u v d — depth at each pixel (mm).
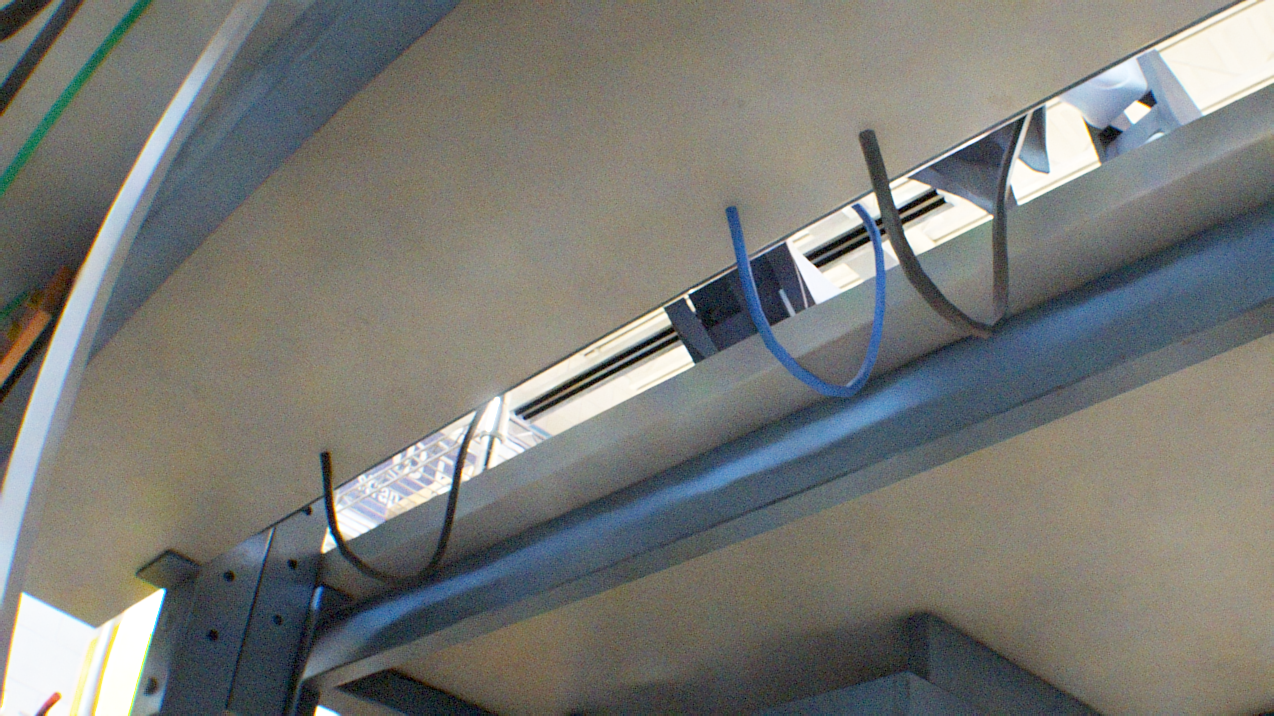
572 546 755
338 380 602
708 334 1051
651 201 494
